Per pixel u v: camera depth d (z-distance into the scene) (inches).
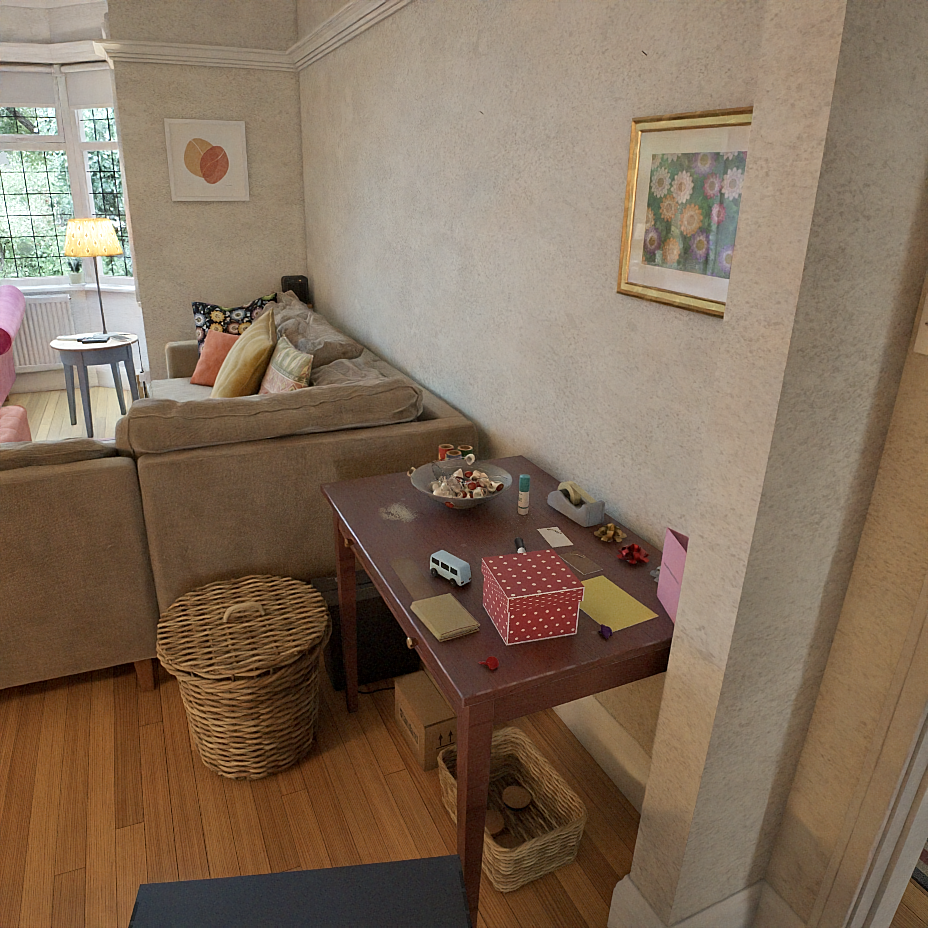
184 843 63.95
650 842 51.59
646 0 53.85
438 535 62.25
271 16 149.60
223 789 70.14
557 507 67.48
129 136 146.56
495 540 61.65
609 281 63.45
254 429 78.00
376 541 60.90
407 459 85.48
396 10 99.15
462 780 47.59
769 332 35.84
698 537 42.83
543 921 57.98
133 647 79.13
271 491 79.51
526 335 78.47
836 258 34.11
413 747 75.27
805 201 32.75
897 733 41.81
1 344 163.53
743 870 52.71
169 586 78.27
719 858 50.35
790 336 34.68
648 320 59.29
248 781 71.26
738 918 53.88
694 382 55.26
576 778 72.92
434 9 88.52
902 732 41.49
